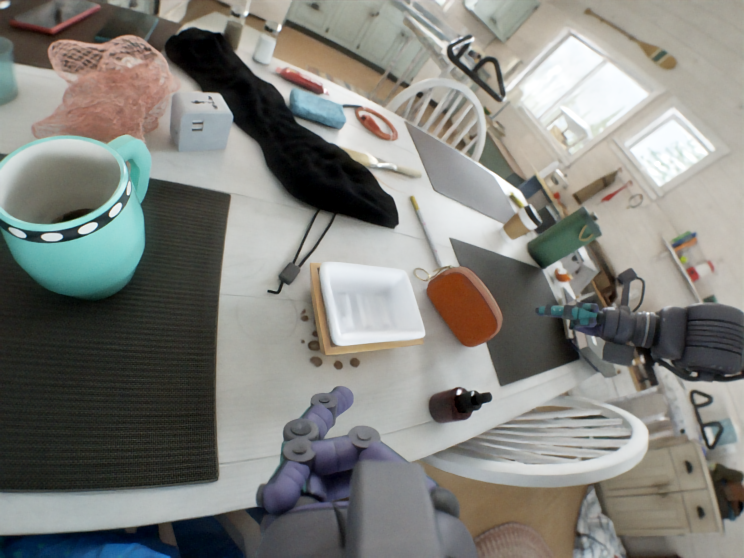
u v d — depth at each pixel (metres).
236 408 0.209
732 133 1.328
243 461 0.193
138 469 0.148
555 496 1.475
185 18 1.588
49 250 0.108
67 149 0.125
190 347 0.207
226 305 0.243
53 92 0.203
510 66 3.055
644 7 1.700
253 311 0.256
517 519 1.224
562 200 2.630
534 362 0.511
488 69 3.444
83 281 0.136
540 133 2.784
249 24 2.082
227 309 0.242
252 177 0.327
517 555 1.105
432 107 3.830
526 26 2.880
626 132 2.041
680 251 1.701
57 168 0.131
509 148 3.183
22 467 0.104
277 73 0.481
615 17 1.957
